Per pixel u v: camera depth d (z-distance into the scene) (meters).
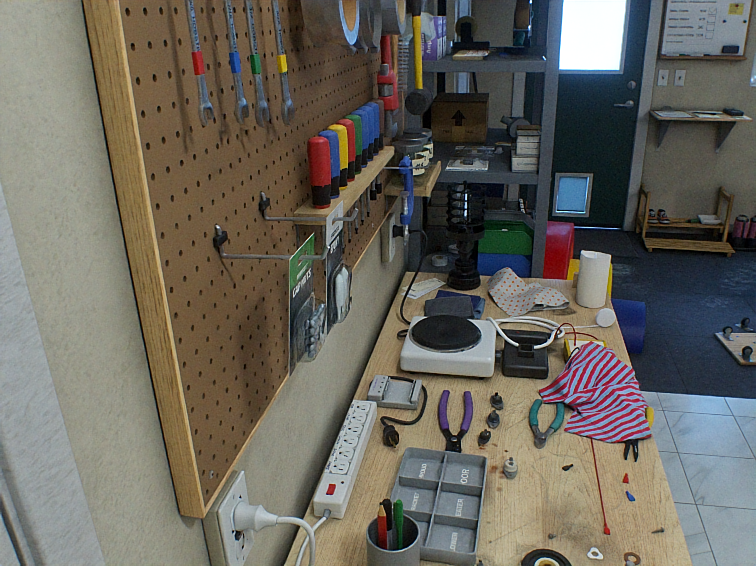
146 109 0.502
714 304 3.816
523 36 2.220
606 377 1.350
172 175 0.549
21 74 0.401
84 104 0.466
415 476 1.125
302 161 0.900
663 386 3.009
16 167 0.403
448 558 0.939
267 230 0.781
